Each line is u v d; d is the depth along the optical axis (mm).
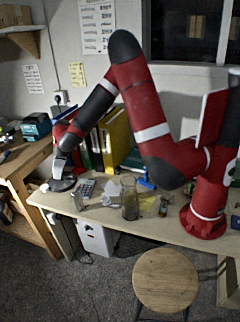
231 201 883
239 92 445
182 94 991
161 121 517
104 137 952
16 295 1201
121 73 504
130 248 1505
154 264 920
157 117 511
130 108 522
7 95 1385
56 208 894
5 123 1415
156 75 976
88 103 688
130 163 1101
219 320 1045
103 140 966
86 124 714
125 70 498
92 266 1390
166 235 755
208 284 1238
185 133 1120
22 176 987
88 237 1258
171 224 797
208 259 1389
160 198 899
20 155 1021
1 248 1509
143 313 1117
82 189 972
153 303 772
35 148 1077
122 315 1112
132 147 1306
